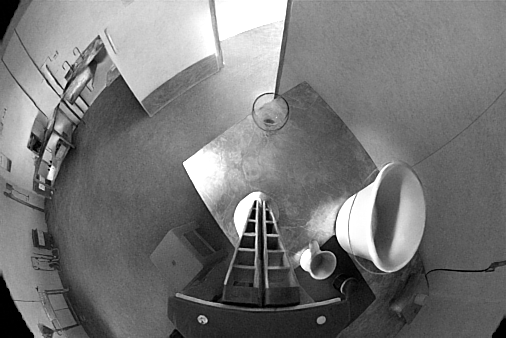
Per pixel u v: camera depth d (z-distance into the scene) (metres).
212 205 0.591
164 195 1.308
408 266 0.490
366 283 0.488
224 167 0.637
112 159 1.372
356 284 0.395
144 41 0.854
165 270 0.721
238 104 1.613
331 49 0.550
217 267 1.150
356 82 0.550
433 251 0.402
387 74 0.401
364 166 0.661
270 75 1.752
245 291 0.086
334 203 0.608
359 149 0.685
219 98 1.631
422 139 0.380
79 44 0.702
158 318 0.860
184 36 1.105
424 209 0.327
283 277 0.112
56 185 1.069
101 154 1.379
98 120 1.538
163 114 1.562
